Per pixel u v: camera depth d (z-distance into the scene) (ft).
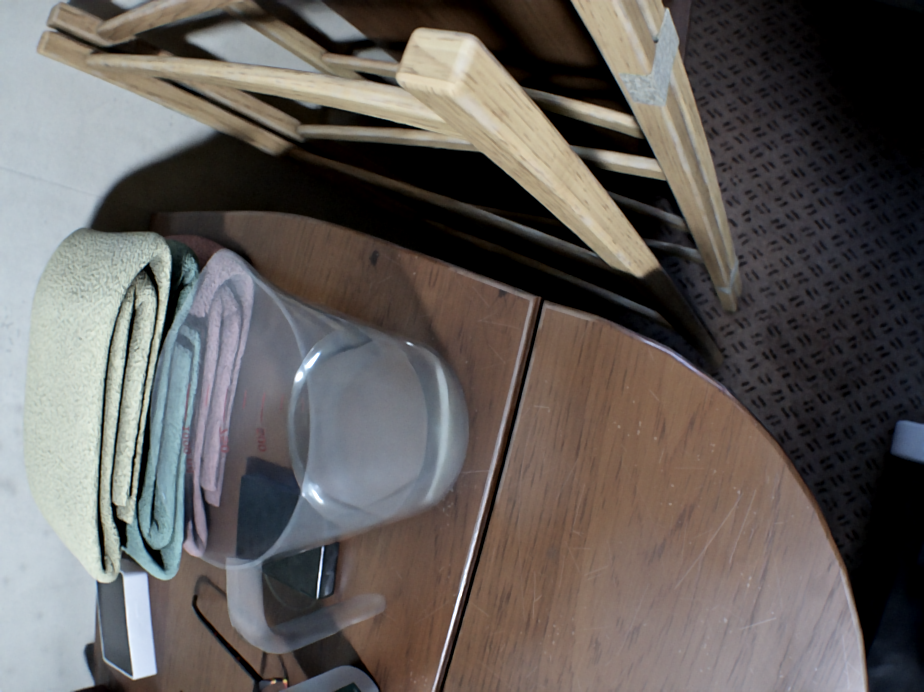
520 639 1.078
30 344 1.316
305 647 1.341
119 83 1.559
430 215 3.183
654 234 3.395
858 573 2.596
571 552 1.048
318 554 1.263
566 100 1.648
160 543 1.325
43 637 1.807
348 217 2.857
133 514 1.212
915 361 2.537
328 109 2.573
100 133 1.706
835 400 2.779
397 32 2.428
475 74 0.566
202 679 1.540
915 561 1.937
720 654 0.889
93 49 1.440
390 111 0.813
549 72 2.421
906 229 2.597
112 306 1.096
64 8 1.306
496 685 1.091
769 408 2.975
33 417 1.302
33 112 1.472
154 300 1.170
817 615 0.811
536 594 1.073
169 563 1.341
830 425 2.782
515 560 1.101
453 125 0.674
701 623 0.914
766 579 0.867
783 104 3.013
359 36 2.605
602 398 1.047
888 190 2.660
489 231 3.902
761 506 0.887
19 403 1.648
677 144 1.246
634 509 0.999
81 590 1.956
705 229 1.803
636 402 1.016
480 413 1.164
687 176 1.413
